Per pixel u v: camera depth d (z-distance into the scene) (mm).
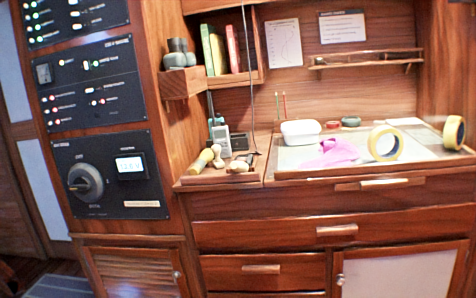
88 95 905
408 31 1229
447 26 926
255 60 1390
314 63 1351
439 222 832
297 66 1358
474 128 842
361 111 1382
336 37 1291
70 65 883
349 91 1363
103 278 1134
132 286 1116
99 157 970
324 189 881
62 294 1691
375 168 811
